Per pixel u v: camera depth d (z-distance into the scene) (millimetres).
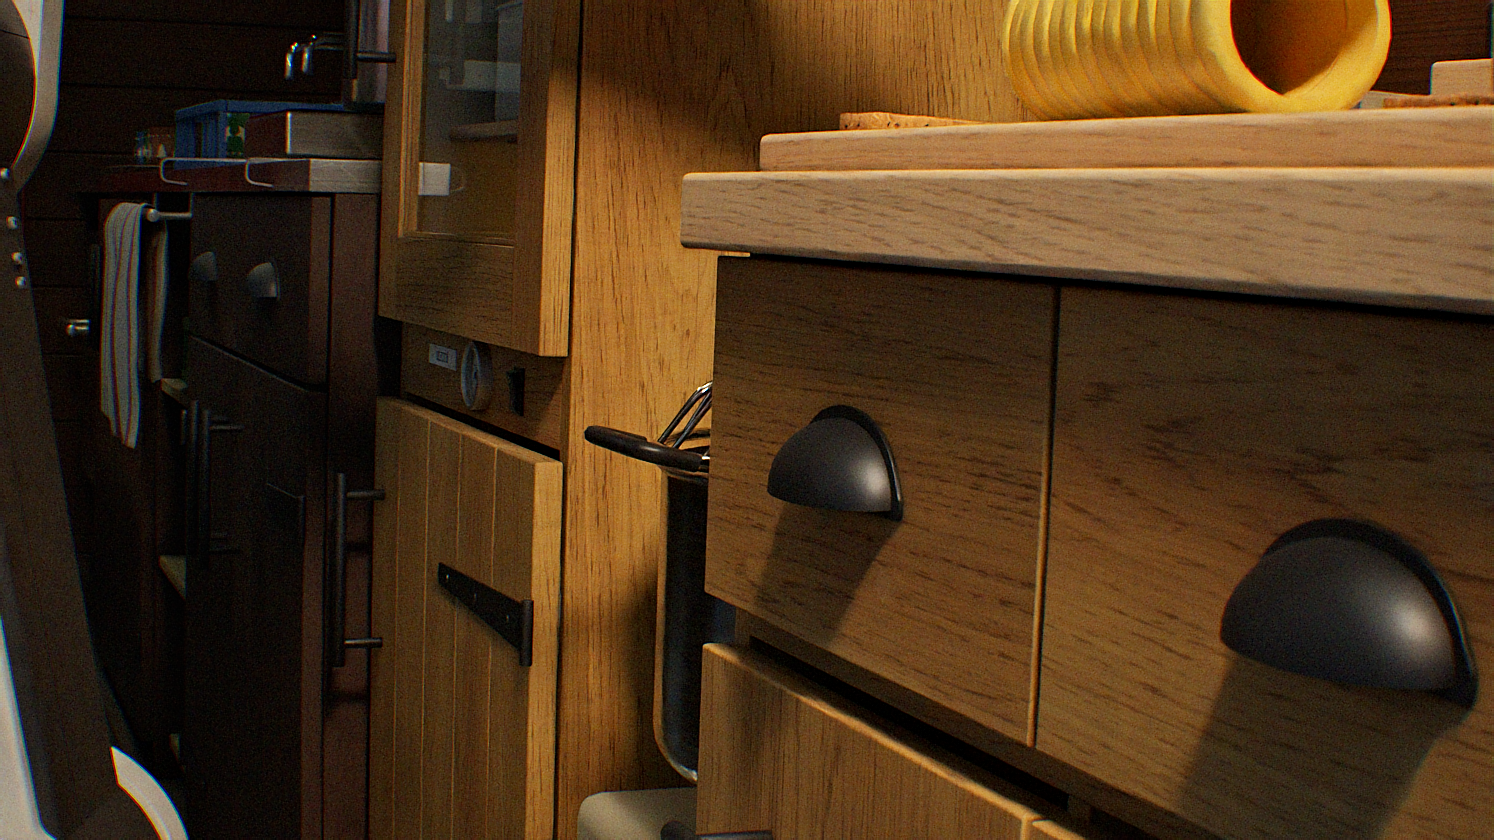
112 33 4293
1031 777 1099
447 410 1907
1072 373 719
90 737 1058
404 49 1815
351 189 1922
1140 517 679
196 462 2340
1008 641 758
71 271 4308
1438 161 567
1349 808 578
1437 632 538
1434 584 544
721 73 1466
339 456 1942
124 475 3399
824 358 905
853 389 878
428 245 1727
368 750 1976
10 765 973
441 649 1682
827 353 902
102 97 4298
